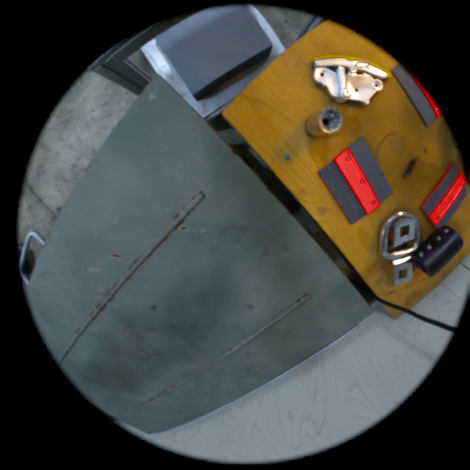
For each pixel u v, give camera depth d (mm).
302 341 376
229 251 303
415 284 349
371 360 362
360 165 266
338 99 232
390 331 375
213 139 248
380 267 331
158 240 289
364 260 324
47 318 344
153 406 452
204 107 876
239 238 296
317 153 263
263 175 1139
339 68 216
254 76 837
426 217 301
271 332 364
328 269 320
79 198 265
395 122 250
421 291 356
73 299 327
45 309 336
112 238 289
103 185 261
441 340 283
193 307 337
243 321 352
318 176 274
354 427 286
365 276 336
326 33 209
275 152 261
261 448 367
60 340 367
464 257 335
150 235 289
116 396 439
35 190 1098
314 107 243
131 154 249
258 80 230
